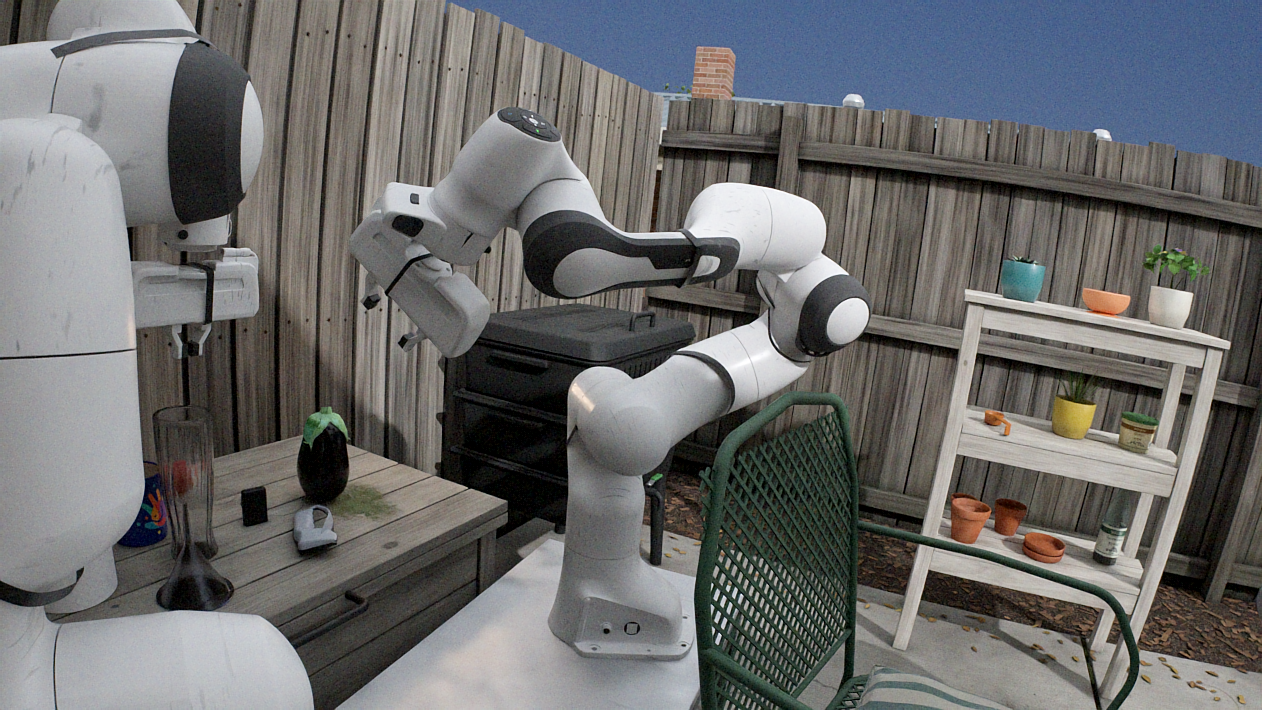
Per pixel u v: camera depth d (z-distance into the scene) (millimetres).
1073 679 1643
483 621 1010
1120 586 1515
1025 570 871
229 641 309
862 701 850
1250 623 1914
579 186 759
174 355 782
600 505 952
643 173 2780
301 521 964
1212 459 2113
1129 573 1583
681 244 764
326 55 1348
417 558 994
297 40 1273
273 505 1043
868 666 1708
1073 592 1572
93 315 253
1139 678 1631
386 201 719
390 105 1543
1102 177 2178
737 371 954
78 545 246
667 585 1031
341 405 1590
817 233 891
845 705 908
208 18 1080
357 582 886
